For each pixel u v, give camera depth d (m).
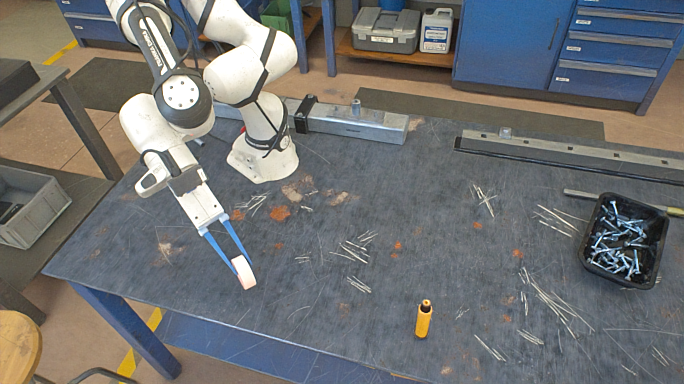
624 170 1.200
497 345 0.911
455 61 2.675
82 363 1.739
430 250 1.081
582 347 0.897
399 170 1.275
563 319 0.941
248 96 1.048
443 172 1.260
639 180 1.197
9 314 1.229
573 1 2.237
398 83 2.933
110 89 3.075
